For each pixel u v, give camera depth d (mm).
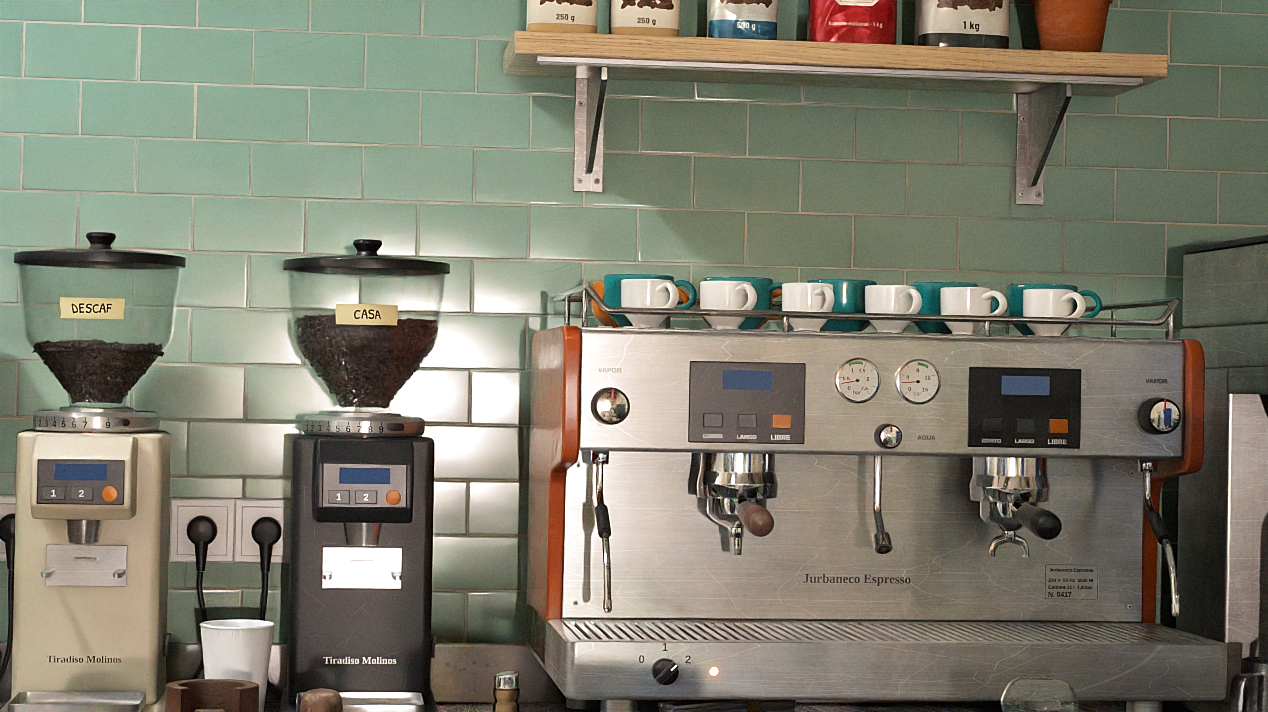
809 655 2650
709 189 3270
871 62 3076
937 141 3312
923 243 3308
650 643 2627
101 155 3168
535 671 3214
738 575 2889
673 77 3221
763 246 3279
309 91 3204
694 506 2883
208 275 3184
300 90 3201
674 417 2739
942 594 2920
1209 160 3361
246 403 3190
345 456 2831
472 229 3229
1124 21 3347
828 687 2652
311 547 2903
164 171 3178
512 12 3238
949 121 3314
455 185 3227
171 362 3177
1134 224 3346
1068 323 2800
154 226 3176
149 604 2879
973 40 3163
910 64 3082
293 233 3199
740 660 2640
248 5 3194
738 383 2746
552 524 2854
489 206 3232
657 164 3262
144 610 2878
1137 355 2809
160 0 3179
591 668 2619
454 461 3223
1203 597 3154
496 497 3230
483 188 3231
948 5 3159
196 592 3178
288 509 3157
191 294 3181
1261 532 3087
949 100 3314
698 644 2634
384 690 2913
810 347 2760
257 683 2843
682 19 3268
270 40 3197
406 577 2918
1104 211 3341
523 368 3236
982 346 2786
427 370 3220
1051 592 2937
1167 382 2814
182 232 3180
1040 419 2791
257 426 3190
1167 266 3352
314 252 3202
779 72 3081
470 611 3224
